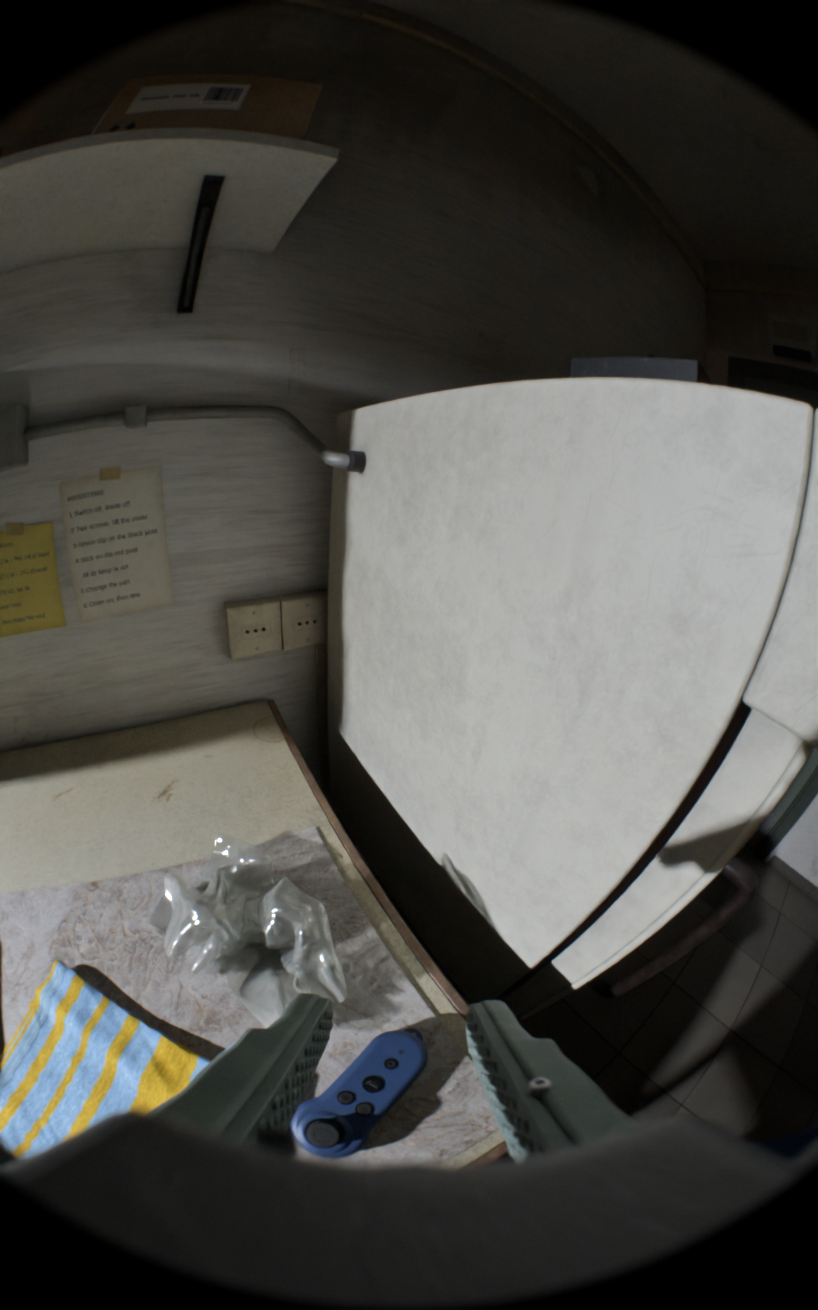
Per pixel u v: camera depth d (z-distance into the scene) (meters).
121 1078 0.101
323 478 0.537
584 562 0.209
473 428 0.262
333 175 0.270
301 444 0.496
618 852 0.208
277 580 0.570
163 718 0.550
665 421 0.143
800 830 0.941
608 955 0.240
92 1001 0.152
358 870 0.367
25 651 0.377
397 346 0.489
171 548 0.460
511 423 0.230
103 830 0.335
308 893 0.329
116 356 0.298
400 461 0.353
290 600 0.566
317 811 0.435
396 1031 0.198
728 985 0.632
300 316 0.397
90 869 0.284
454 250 0.431
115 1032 0.137
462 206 0.380
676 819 0.225
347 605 0.517
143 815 0.374
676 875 0.192
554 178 0.381
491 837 0.326
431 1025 0.215
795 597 0.107
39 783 0.358
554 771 0.253
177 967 0.224
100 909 0.246
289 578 0.579
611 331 0.688
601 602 0.204
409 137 0.249
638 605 0.183
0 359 0.194
